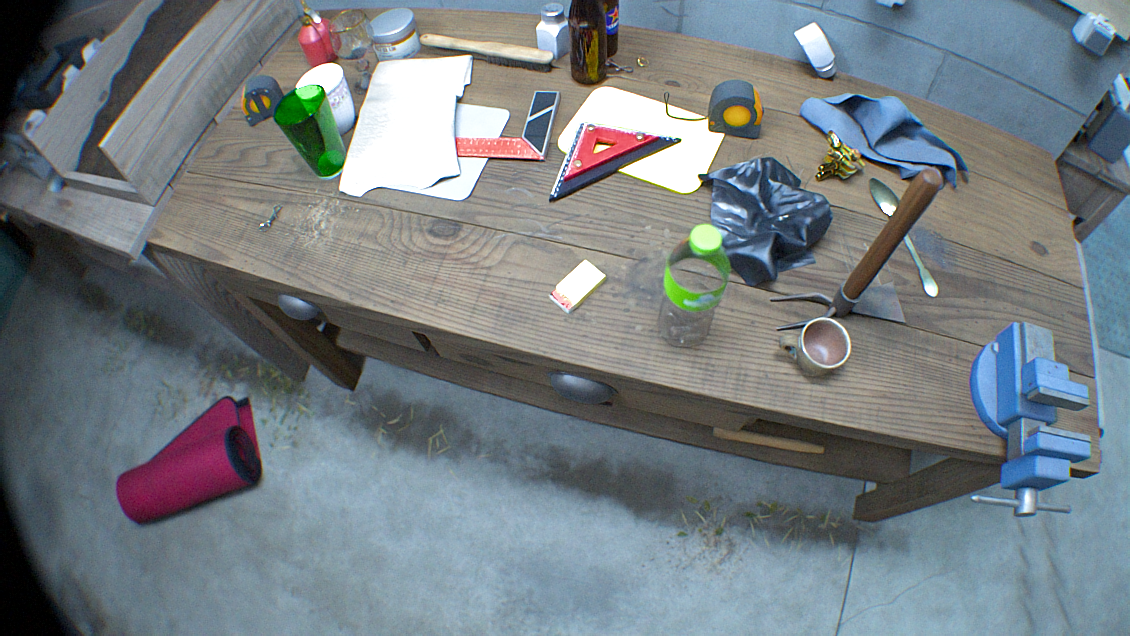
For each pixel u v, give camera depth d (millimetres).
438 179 809
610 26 872
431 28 997
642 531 1412
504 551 1385
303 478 1452
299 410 1544
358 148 831
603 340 699
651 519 1426
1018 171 848
